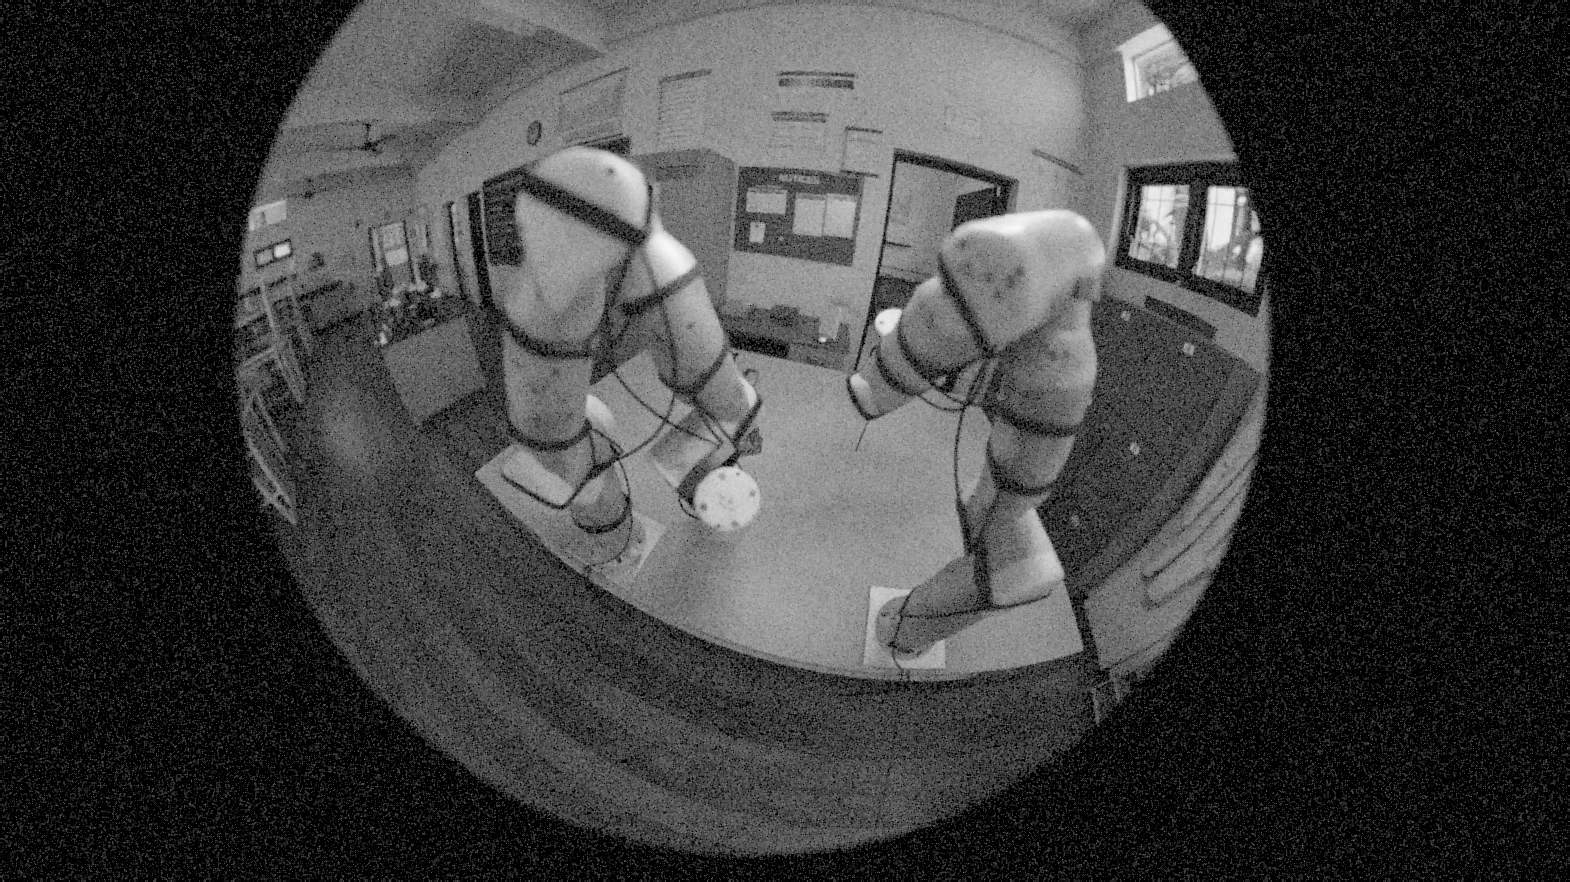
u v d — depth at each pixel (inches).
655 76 69.65
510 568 32.99
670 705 19.94
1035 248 5.33
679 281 11.52
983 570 9.14
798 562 22.69
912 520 26.51
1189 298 15.11
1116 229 35.25
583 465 14.66
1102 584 18.94
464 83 68.88
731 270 89.15
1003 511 9.93
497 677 14.73
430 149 116.28
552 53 70.44
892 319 22.47
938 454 36.34
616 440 35.59
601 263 7.60
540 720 11.72
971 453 35.99
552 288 7.51
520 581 31.57
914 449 37.58
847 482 32.29
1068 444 7.12
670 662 26.38
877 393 17.36
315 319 71.71
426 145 111.40
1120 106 21.34
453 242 156.34
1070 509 29.31
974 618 9.16
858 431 41.42
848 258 76.47
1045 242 5.39
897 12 42.90
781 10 51.53
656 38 63.35
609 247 7.41
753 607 18.43
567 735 11.24
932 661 11.97
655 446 16.47
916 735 13.16
